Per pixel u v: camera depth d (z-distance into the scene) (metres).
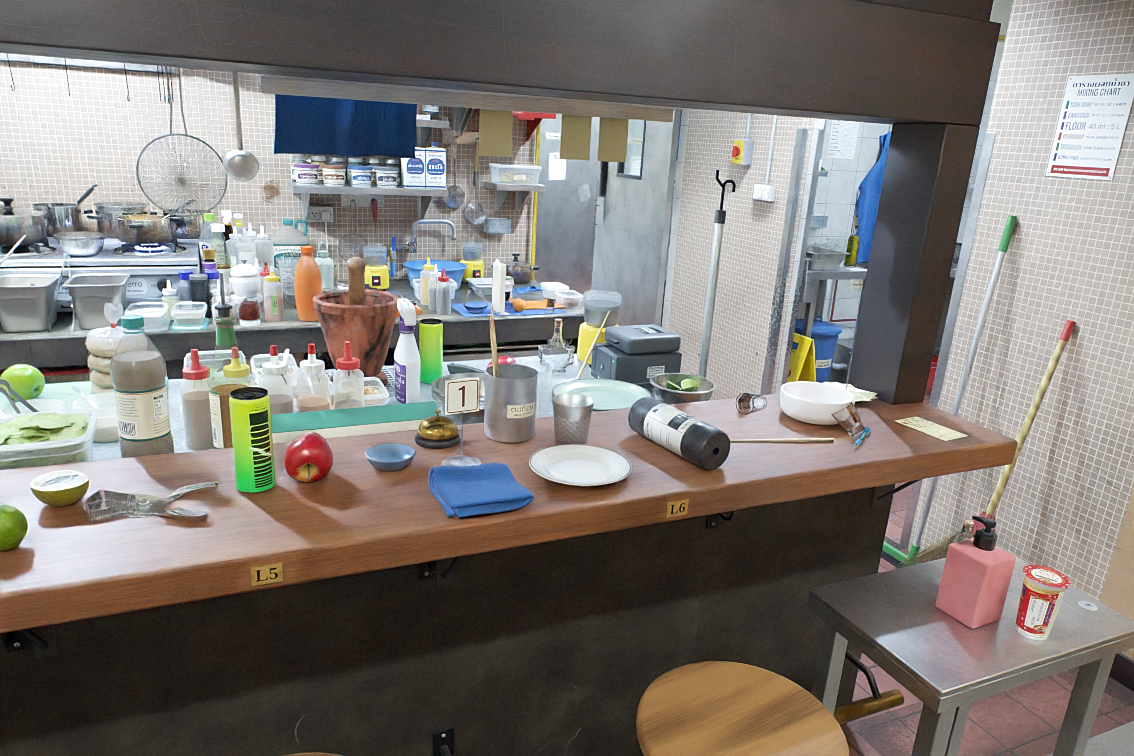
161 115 3.253
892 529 3.298
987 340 2.736
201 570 1.005
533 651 1.626
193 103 3.287
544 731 1.706
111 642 1.265
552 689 1.679
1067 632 1.344
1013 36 2.565
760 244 3.835
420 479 1.281
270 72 1.241
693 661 1.830
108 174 3.240
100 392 1.659
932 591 1.446
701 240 4.297
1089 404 2.428
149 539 1.053
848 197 4.849
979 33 1.574
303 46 1.093
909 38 1.508
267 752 1.443
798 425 1.636
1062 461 2.521
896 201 1.745
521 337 3.249
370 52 1.130
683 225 4.450
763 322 3.859
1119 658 2.391
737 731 1.187
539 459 1.348
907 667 1.233
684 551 1.713
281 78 1.462
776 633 1.919
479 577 1.516
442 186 3.601
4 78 3.009
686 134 4.354
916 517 3.080
